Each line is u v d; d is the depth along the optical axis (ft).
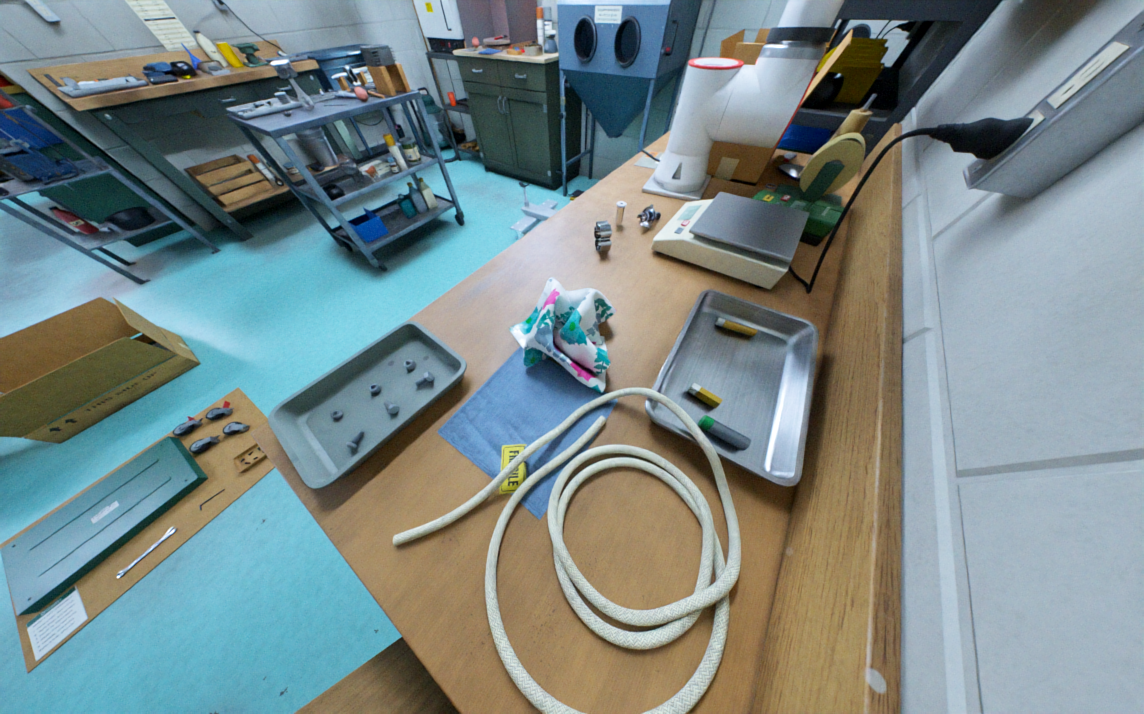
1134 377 0.456
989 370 0.661
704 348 1.315
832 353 1.213
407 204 6.715
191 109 5.932
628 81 5.644
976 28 1.895
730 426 1.087
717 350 1.306
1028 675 0.396
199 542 3.428
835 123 2.551
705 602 0.736
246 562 3.297
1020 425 0.554
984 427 0.608
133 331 5.016
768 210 1.630
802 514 0.862
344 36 8.178
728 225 1.545
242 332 5.516
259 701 2.650
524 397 1.187
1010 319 0.681
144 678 2.758
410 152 6.088
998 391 0.621
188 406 4.559
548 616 0.781
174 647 2.883
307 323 5.620
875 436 0.774
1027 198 0.823
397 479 1.007
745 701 0.681
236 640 2.903
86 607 3.079
